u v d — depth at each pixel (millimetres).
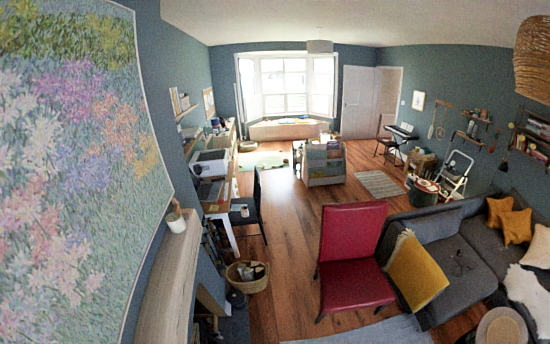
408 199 2734
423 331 994
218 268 1398
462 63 1914
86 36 258
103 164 395
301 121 4894
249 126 4816
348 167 3698
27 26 93
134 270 444
